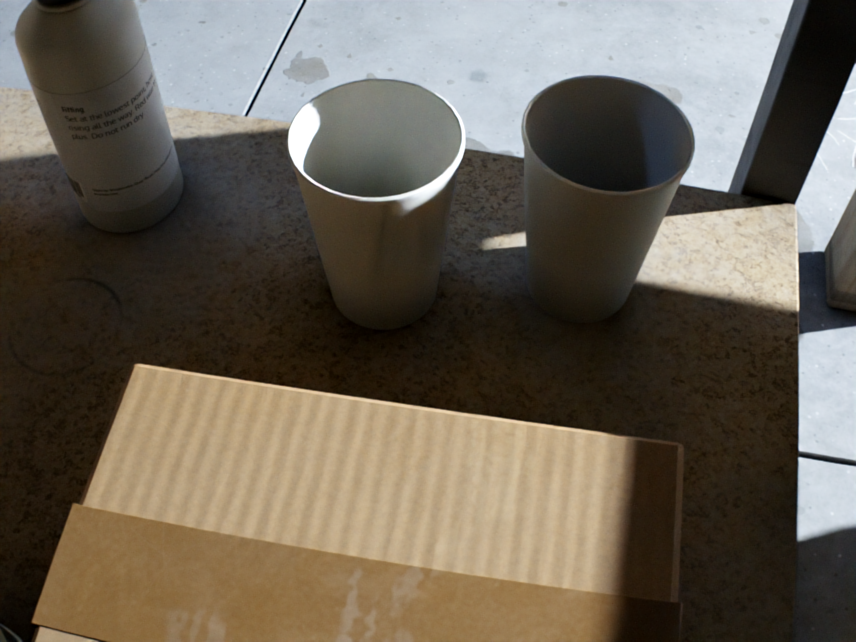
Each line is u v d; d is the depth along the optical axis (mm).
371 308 544
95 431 523
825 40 518
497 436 355
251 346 557
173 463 347
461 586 320
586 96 515
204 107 963
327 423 357
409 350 557
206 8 1062
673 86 989
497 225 613
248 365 549
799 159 595
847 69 530
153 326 565
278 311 572
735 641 457
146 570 321
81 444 518
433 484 343
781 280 589
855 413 760
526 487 343
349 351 556
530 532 333
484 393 540
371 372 548
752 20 1062
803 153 591
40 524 489
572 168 554
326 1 1068
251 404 362
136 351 554
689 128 484
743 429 528
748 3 1081
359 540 330
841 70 532
